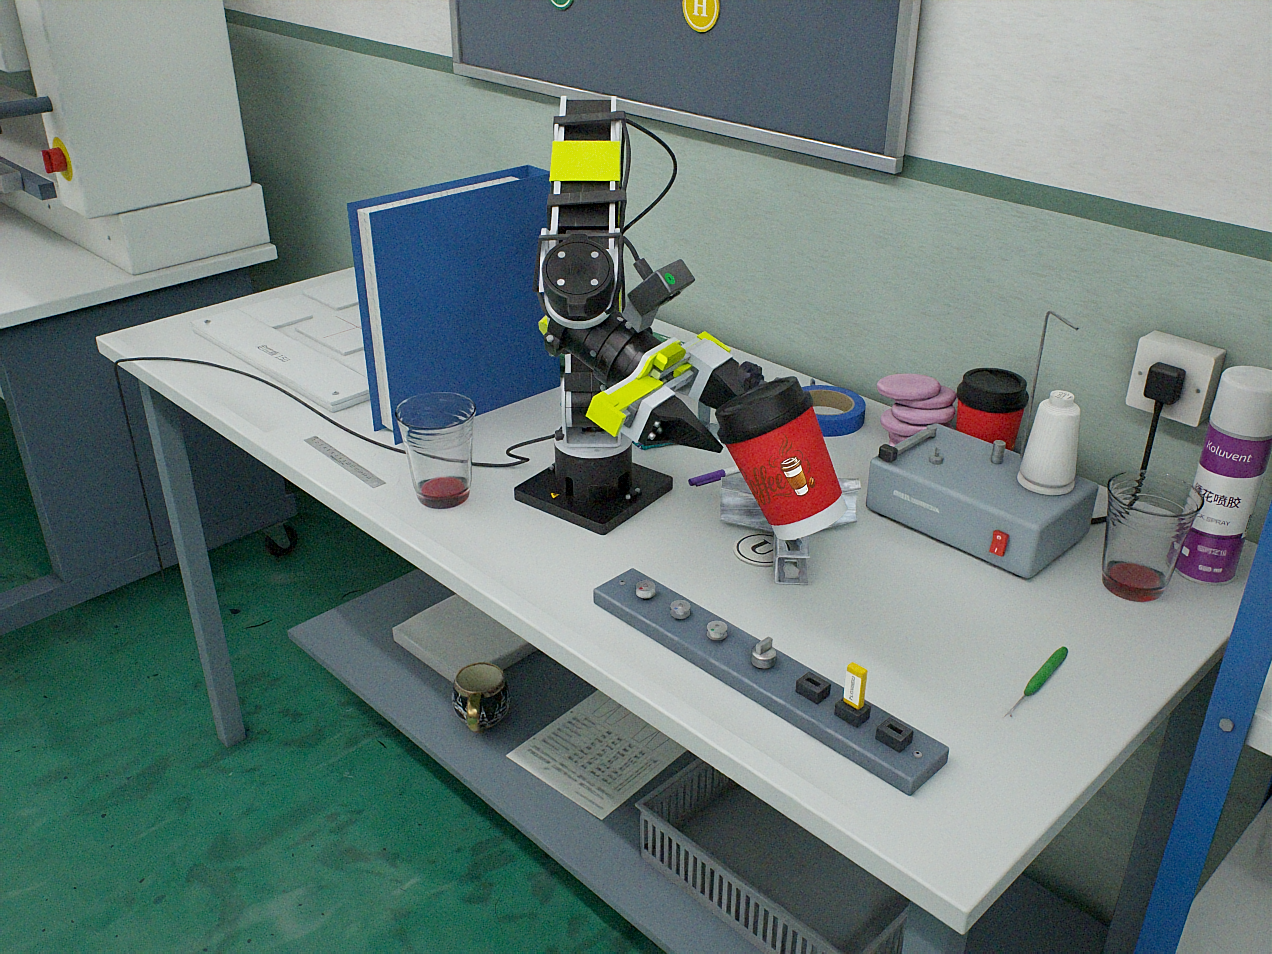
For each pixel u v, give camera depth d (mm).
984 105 1434
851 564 1326
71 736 2318
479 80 2105
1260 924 1251
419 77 2229
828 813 995
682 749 2002
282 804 2161
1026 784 1025
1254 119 1225
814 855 1796
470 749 2001
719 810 1877
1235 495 1236
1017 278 1482
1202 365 1316
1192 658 1180
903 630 1219
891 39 1468
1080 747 1066
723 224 1805
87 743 2301
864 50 1501
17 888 1990
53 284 2275
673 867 1738
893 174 1559
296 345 1820
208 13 2240
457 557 1336
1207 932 1242
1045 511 1282
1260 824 1375
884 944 1560
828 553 1345
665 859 1747
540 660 2212
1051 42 1349
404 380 1543
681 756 1988
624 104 1829
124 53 2158
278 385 1735
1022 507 1290
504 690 2016
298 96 2564
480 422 1632
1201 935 1238
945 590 1282
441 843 2081
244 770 2238
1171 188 1309
